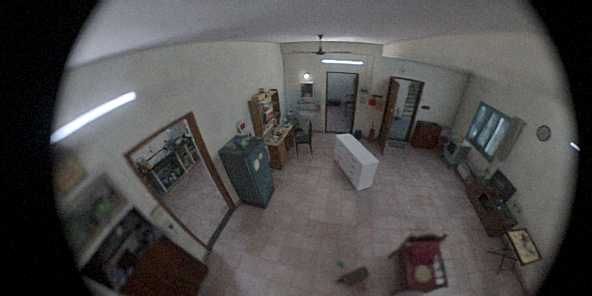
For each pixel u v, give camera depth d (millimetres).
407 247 1796
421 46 1525
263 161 2710
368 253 2222
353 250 2286
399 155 4436
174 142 3619
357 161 3130
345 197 3231
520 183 1693
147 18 431
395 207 2943
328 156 4434
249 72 2886
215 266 1951
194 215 2708
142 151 2741
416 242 1624
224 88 2287
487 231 2067
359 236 2490
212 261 2010
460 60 879
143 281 831
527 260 953
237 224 2655
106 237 689
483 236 2030
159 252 1119
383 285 1771
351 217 2823
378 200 3124
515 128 1844
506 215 1744
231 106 2550
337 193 3328
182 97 1547
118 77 748
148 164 2774
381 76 4004
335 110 7515
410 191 3266
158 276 1018
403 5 664
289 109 5306
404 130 5833
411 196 3144
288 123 5094
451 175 3600
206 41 1671
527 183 1526
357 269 2018
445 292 1469
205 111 1979
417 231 2440
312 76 4518
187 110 1662
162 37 849
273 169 3987
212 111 2120
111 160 797
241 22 1131
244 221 2721
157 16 466
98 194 804
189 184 3432
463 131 3733
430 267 1536
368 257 2165
